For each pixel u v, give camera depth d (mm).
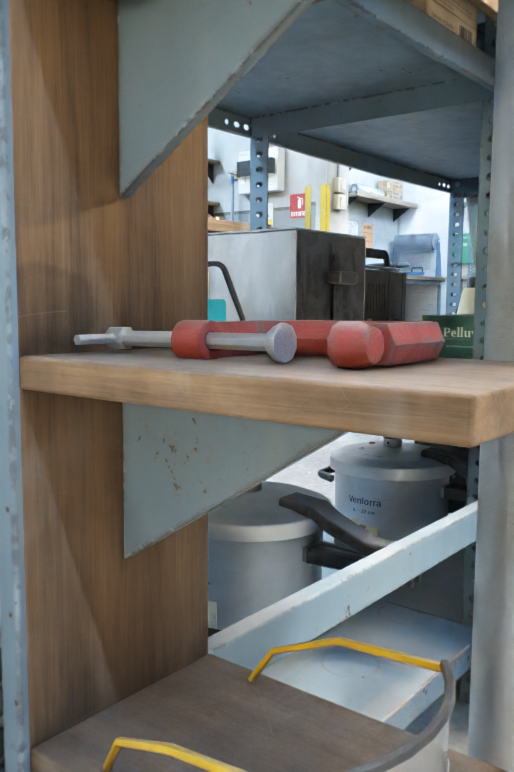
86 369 362
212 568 1009
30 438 407
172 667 509
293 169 4779
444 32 842
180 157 479
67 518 430
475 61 912
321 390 279
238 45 378
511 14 506
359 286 1025
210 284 996
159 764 407
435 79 1047
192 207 491
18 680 414
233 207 5037
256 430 392
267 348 349
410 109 1091
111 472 454
